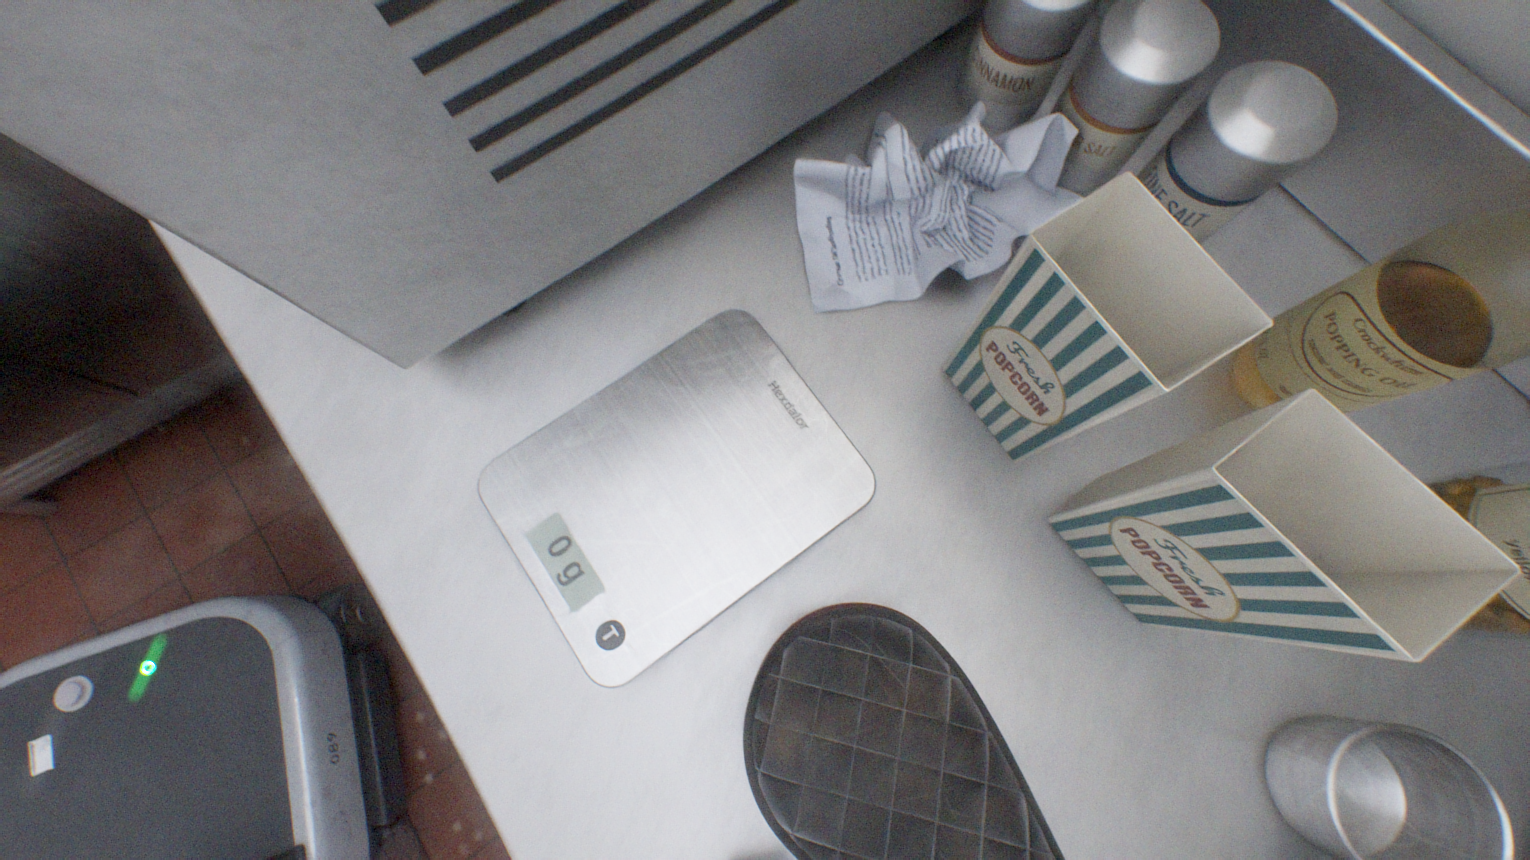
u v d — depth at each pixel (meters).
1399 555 0.287
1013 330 0.342
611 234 0.421
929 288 0.469
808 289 0.470
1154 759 0.390
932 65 0.516
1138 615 0.403
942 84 0.512
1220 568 0.300
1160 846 0.380
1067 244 0.347
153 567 1.315
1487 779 0.342
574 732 0.396
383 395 0.451
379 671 1.206
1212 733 0.394
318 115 0.258
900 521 0.426
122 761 0.987
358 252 0.318
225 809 0.969
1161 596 0.363
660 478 0.417
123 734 0.996
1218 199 0.410
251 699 1.005
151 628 1.034
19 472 1.182
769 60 0.381
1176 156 0.413
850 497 0.412
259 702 1.004
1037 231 0.293
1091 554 0.401
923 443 0.439
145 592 1.304
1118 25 0.395
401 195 0.306
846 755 0.342
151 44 0.214
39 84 0.207
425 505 0.432
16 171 0.787
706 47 0.344
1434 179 0.412
